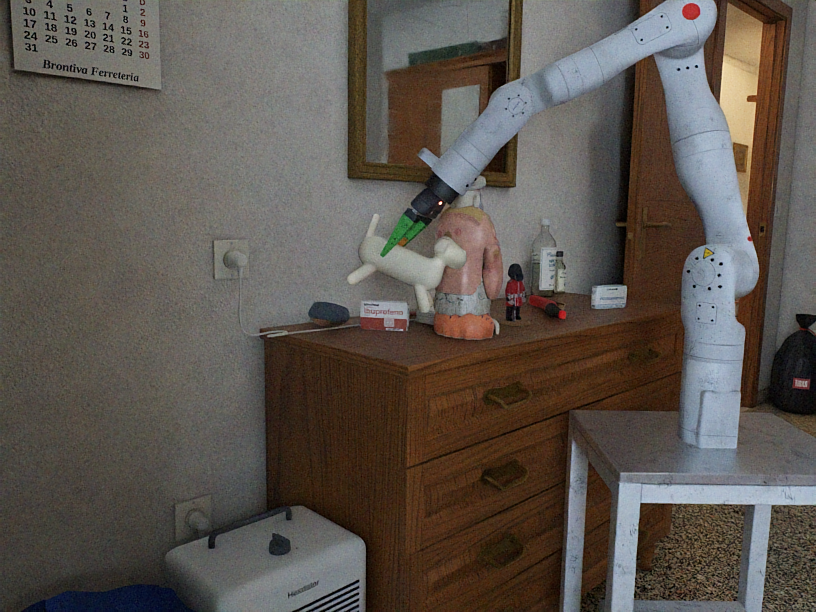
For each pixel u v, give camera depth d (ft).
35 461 3.842
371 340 4.373
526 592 4.890
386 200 5.493
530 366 4.566
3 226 3.598
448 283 4.477
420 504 3.935
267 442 4.865
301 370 4.479
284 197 4.808
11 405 3.722
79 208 3.855
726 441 3.619
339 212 5.169
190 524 4.495
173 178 4.222
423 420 3.871
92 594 3.640
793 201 12.462
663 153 7.716
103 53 3.815
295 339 4.428
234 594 3.410
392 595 4.007
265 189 4.693
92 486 4.084
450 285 4.472
